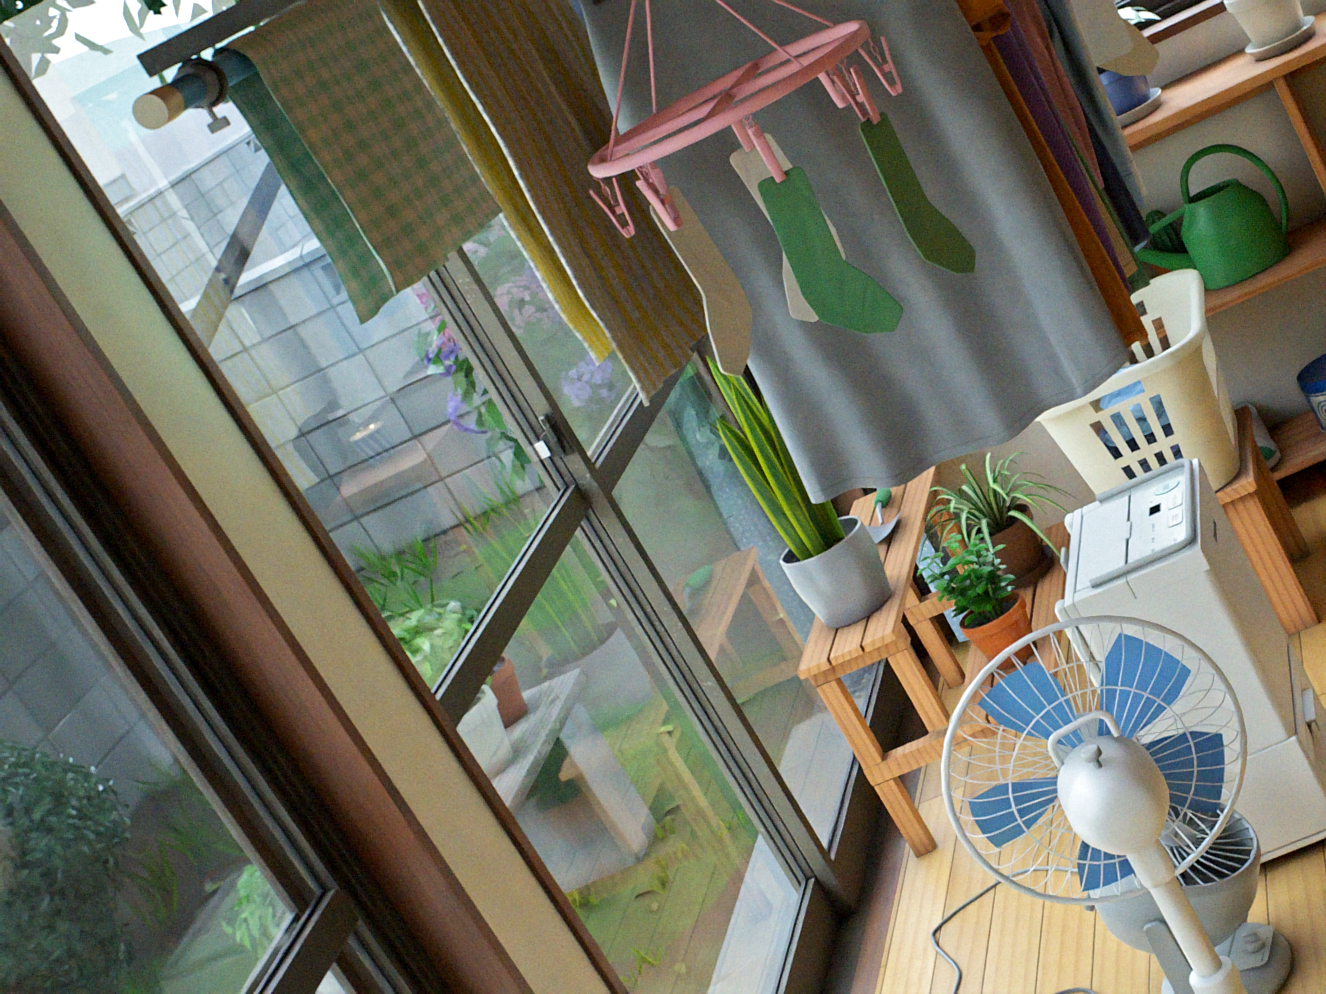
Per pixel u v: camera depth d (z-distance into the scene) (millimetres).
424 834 2525
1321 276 4575
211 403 2496
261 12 2230
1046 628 2586
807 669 3749
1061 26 3397
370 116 2545
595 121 3192
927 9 2705
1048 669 3831
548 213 2898
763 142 2338
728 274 2666
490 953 2562
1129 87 4250
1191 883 3110
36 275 2282
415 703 2638
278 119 2438
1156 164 4501
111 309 2392
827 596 3798
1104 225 3047
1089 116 3444
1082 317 2827
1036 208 2779
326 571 2575
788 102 2756
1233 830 3130
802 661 3782
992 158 2759
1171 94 4333
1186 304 4154
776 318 2848
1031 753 4070
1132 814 2478
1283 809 3317
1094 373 2859
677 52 2744
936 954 3591
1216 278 4397
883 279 2845
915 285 2840
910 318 2864
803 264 2384
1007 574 4206
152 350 2431
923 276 2832
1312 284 4581
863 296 2406
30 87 2405
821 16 2714
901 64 2747
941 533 4328
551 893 2739
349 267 2443
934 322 2857
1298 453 4489
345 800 2495
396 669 2629
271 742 2451
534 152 2914
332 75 2483
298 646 2444
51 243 2340
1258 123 4464
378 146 2510
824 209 2809
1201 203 4355
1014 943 3512
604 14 2726
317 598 2534
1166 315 4179
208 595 2408
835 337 2865
